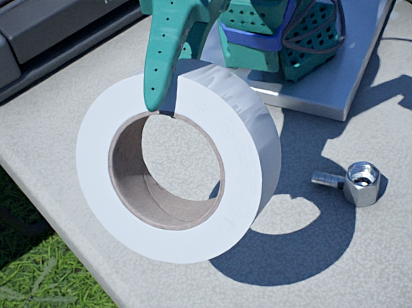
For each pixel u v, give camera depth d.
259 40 0.600
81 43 0.733
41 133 0.690
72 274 1.466
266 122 0.437
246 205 0.424
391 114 0.656
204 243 0.441
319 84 0.663
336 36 0.672
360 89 0.677
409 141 0.636
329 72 0.670
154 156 0.658
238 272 0.580
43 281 1.463
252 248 0.591
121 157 0.456
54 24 0.697
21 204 1.582
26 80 0.715
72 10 0.701
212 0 0.418
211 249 0.440
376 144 0.638
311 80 0.666
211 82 0.420
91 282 1.451
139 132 0.473
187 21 0.417
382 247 0.579
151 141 0.669
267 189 0.433
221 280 0.578
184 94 0.417
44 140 0.684
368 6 0.715
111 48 0.747
